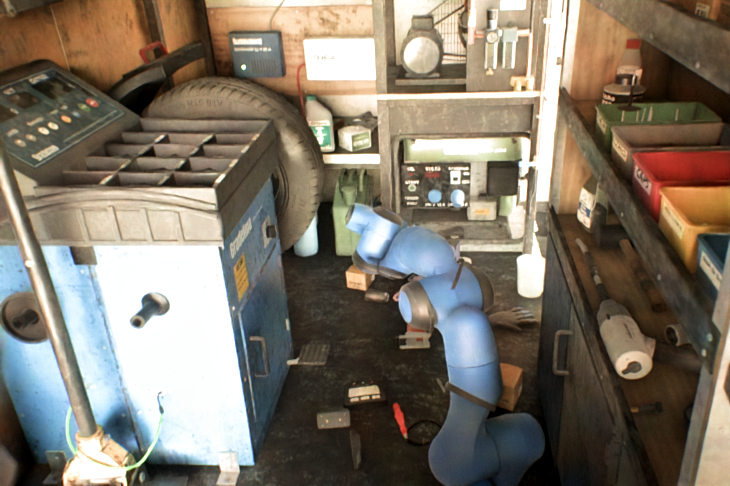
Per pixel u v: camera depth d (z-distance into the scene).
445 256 1.409
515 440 1.327
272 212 1.915
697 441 0.764
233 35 2.902
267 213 1.862
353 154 2.654
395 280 2.670
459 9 2.712
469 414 1.301
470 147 2.662
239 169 1.537
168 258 1.491
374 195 3.404
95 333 1.603
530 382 2.071
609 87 1.425
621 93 1.394
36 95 1.641
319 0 2.993
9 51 1.752
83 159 1.580
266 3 3.017
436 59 2.554
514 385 1.926
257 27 2.947
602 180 1.189
